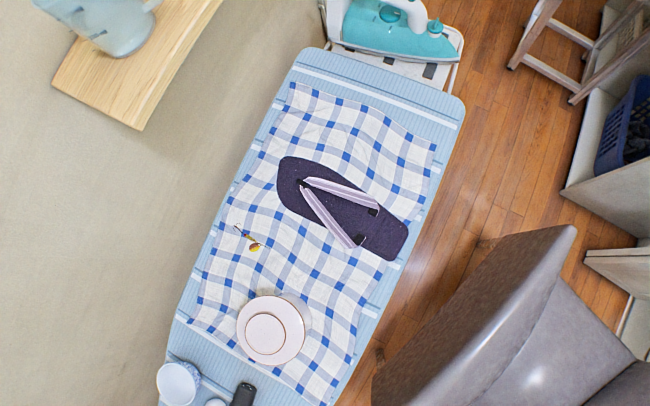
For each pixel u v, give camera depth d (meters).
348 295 0.551
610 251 1.060
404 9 0.508
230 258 0.597
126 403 0.711
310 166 0.591
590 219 1.259
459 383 0.632
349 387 1.336
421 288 1.356
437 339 0.825
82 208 0.398
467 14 1.517
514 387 0.794
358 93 0.607
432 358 0.750
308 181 0.570
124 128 0.414
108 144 0.399
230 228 0.606
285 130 0.619
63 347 0.445
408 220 0.554
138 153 0.461
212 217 0.772
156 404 0.894
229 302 0.585
